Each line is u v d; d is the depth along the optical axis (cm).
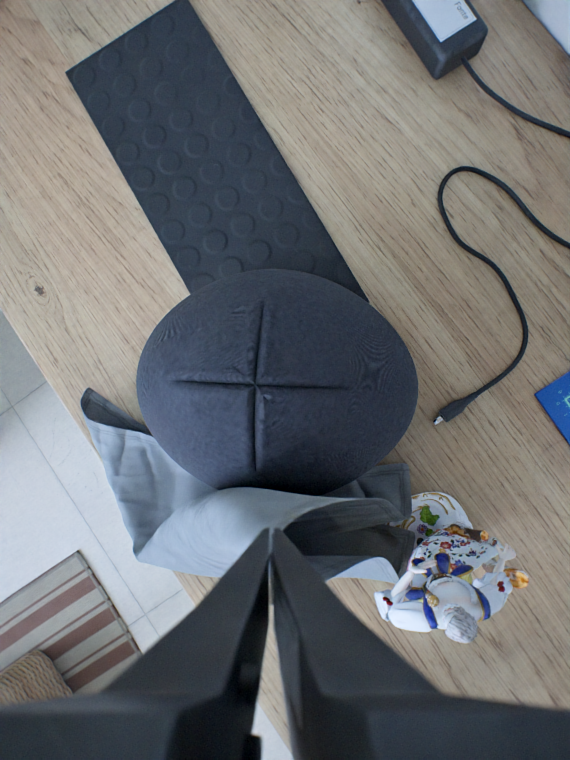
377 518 32.8
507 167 37.2
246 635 8.0
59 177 40.7
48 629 116.1
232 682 7.0
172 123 39.7
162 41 40.0
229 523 18.3
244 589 8.9
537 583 36.0
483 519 36.5
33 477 118.7
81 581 115.7
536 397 36.3
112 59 40.4
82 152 40.6
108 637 114.7
